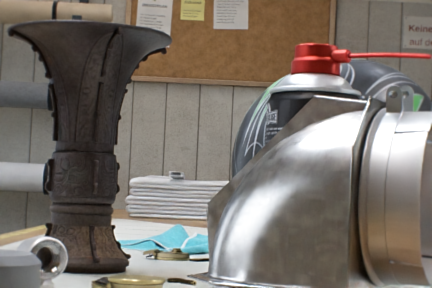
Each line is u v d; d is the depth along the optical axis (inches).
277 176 21.52
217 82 158.32
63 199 38.04
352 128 21.24
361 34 160.09
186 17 158.93
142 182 113.81
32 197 158.02
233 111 159.19
